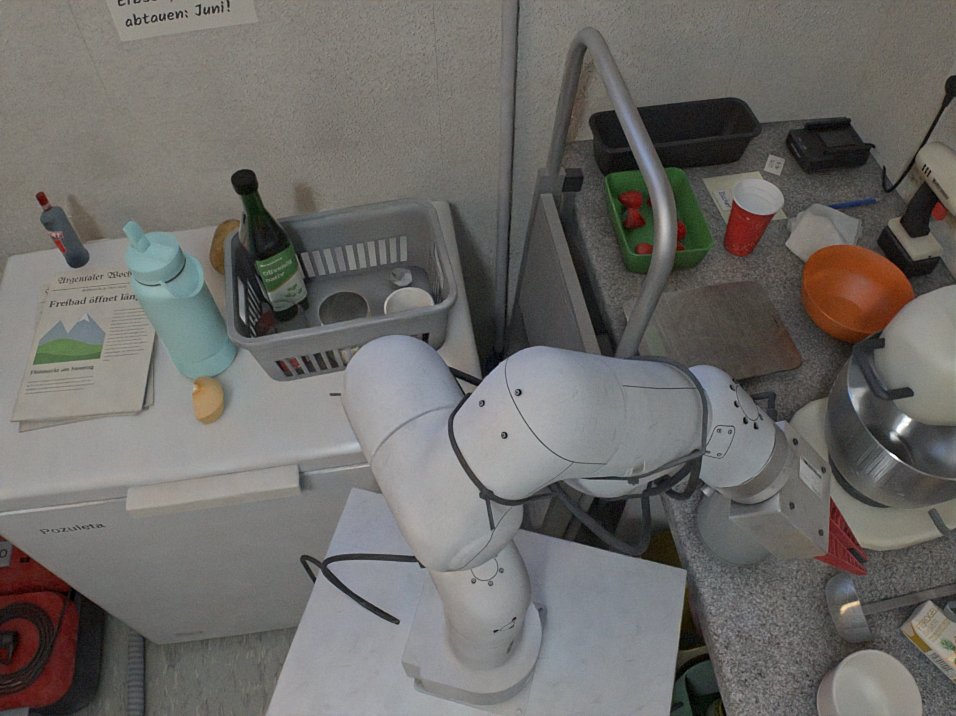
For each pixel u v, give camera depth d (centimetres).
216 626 156.9
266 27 107.5
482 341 182.3
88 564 120.5
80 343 109.5
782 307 112.3
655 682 81.3
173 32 105.0
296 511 115.9
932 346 67.0
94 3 98.9
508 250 156.4
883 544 87.1
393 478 45.0
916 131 120.0
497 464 40.3
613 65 87.9
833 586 81.3
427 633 77.3
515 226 150.8
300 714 79.3
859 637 78.8
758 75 129.3
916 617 81.1
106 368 106.9
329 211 110.1
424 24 111.6
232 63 111.3
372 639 84.1
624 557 89.7
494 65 119.5
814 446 94.4
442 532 42.4
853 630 78.5
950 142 112.1
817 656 82.5
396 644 83.8
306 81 116.2
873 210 124.8
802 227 118.2
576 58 100.2
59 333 110.6
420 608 78.8
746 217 110.7
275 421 104.1
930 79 114.1
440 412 46.0
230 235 107.2
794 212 124.2
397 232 115.3
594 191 127.1
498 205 140.3
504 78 118.2
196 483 100.2
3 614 149.0
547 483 41.9
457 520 42.1
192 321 97.8
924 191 107.5
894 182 128.4
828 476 66.5
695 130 133.6
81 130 115.5
